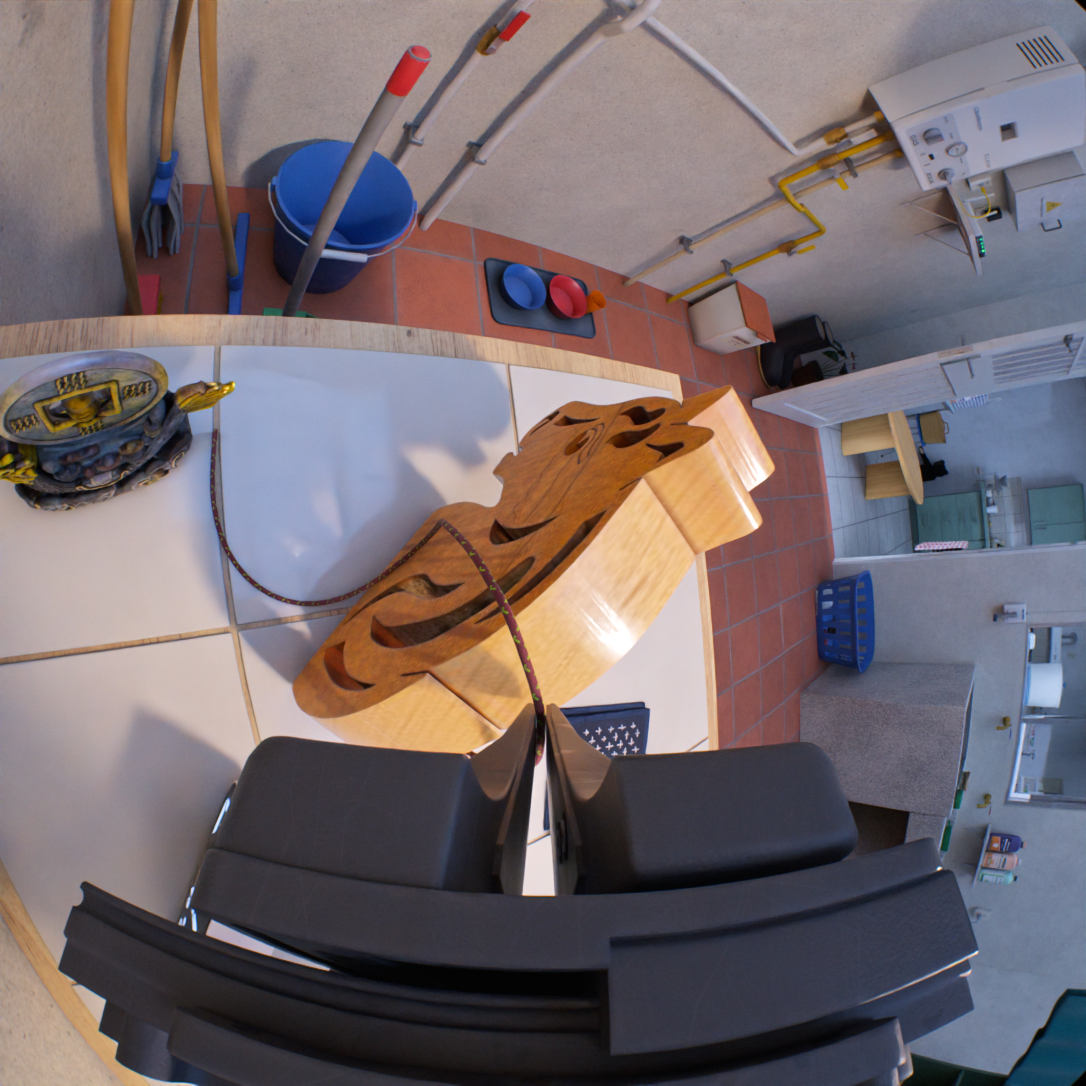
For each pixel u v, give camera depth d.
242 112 0.628
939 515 4.082
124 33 0.157
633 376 0.433
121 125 0.251
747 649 1.930
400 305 1.101
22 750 0.144
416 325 1.125
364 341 0.282
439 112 0.733
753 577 1.990
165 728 0.197
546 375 0.367
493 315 1.255
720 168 1.018
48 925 0.126
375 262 1.062
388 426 0.288
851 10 0.435
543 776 0.338
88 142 0.292
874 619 2.431
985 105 0.455
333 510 0.264
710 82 0.713
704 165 1.010
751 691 1.942
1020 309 1.517
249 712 0.227
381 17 0.502
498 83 0.717
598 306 1.455
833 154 0.859
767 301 1.878
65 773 0.158
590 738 0.362
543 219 1.246
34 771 0.147
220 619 0.222
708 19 0.540
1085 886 1.129
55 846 0.144
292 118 0.692
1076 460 3.060
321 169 0.797
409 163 0.928
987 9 0.280
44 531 0.166
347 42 0.541
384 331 0.290
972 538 3.798
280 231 0.764
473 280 1.235
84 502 0.173
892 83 0.582
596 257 1.491
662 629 0.427
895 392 1.863
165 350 0.207
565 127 0.869
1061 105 0.339
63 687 0.165
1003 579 1.801
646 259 1.520
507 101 0.772
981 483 3.639
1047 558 1.593
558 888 0.089
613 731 0.378
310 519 0.256
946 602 2.073
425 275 1.146
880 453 3.697
